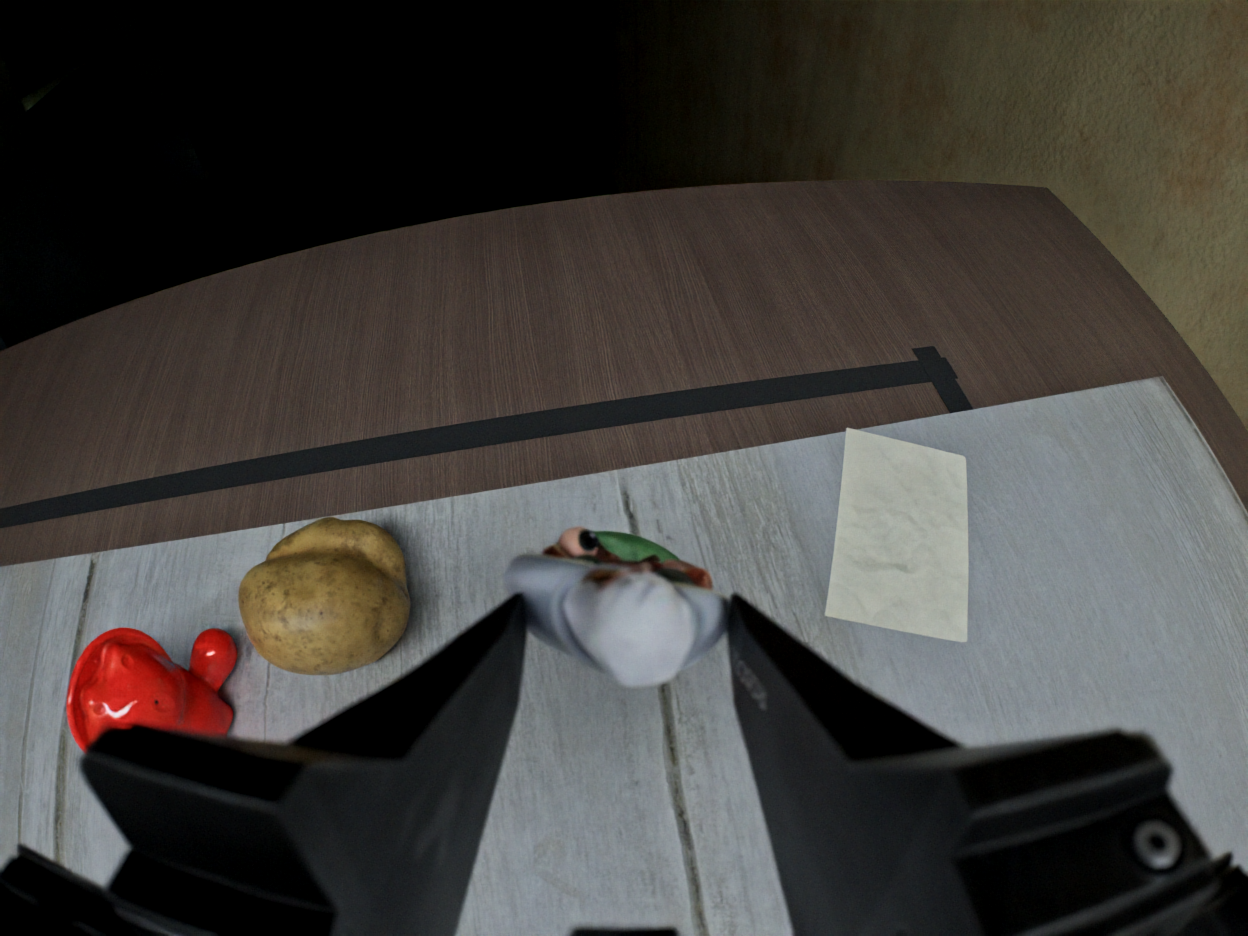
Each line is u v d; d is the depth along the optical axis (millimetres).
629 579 92
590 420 366
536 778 250
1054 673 265
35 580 294
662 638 83
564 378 386
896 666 275
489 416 369
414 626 291
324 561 249
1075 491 329
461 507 331
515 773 251
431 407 374
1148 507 320
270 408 377
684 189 513
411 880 66
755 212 493
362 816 56
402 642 286
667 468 344
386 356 401
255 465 350
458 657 94
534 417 368
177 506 333
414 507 331
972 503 327
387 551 276
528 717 266
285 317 430
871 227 485
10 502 332
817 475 340
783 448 351
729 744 258
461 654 95
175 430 368
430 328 415
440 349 403
